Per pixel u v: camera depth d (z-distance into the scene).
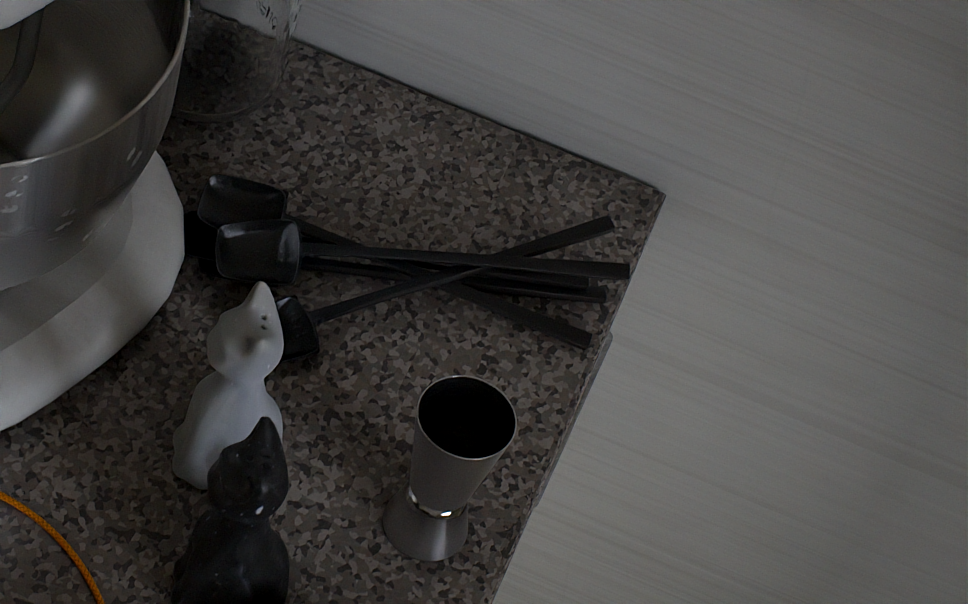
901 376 1.291
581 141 1.262
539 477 1.133
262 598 1.040
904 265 1.232
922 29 1.121
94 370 1.135
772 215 1.245
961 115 1.148
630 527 1.478
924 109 1.155
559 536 1.514
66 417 1.116
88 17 1.128
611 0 1.186
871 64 1.148
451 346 1.174
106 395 1.127
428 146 1.253
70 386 1.109
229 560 1.021
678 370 1.359
